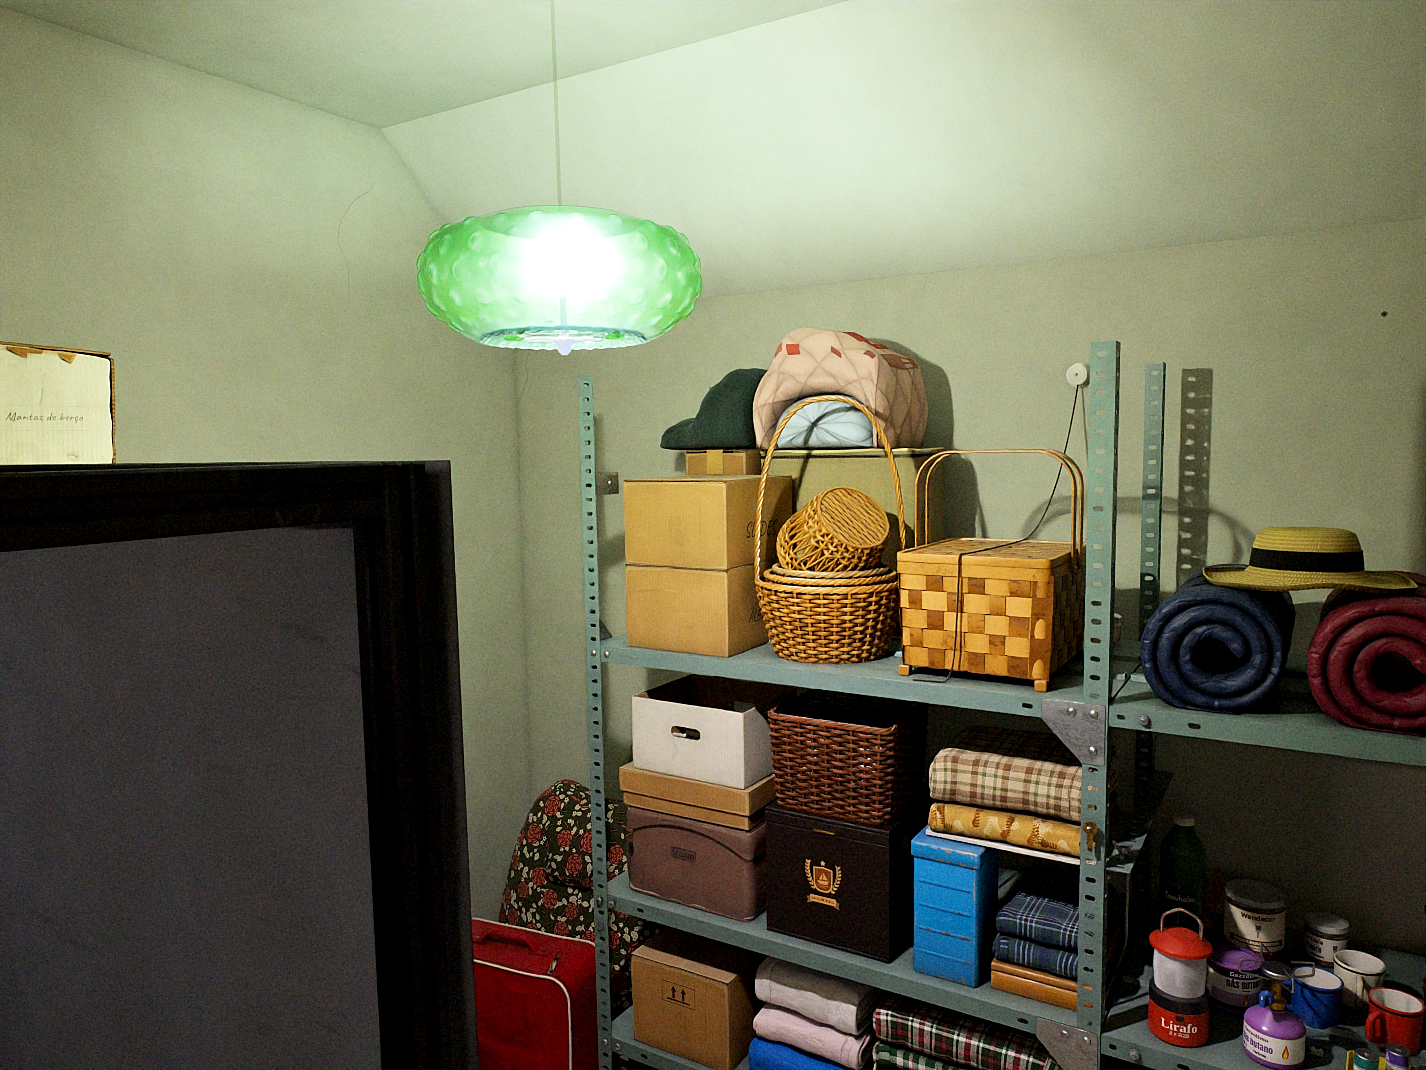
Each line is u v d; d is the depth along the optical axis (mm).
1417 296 1995
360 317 2759
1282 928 1963
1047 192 2222
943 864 1889
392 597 356
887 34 2060
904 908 2034
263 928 476
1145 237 2227
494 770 3281
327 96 2527
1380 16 1726
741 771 2119
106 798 542
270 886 472
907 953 2012
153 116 2256
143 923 540
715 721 2144
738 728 2113
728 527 2076
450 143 2740
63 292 2109
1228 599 1594
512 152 2687
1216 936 2058
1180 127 2002
